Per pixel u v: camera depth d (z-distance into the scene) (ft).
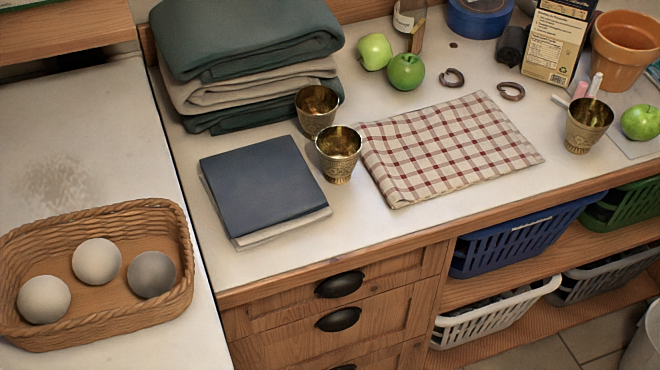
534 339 6.083
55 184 3.499
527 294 5.391
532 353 6.395
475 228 3.815
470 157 4.031
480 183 3.916
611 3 5.193
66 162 3.605
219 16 3.927
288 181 3.778
